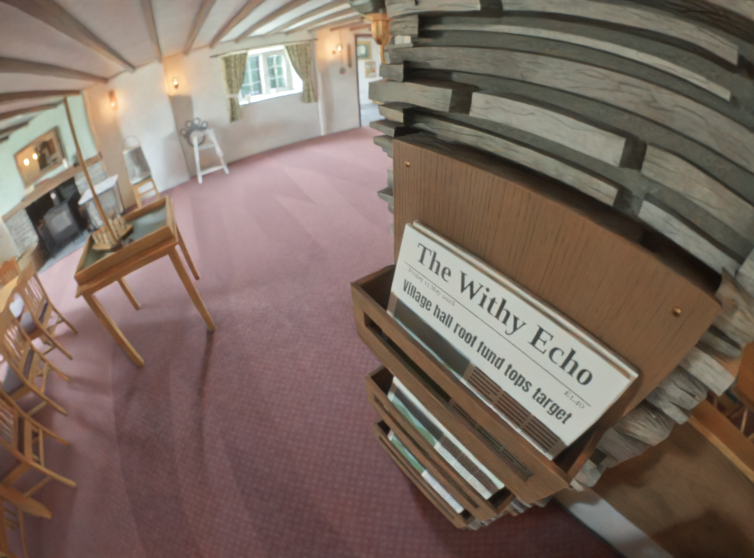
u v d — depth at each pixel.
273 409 1.493
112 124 2.959
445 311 0.341
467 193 0.284
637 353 0.190
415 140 0.364
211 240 2.799
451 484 0.464
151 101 3.212
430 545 0.963
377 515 1.083
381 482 1.207
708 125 0.103
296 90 4.917
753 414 0.957
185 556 0.797
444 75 0.303
